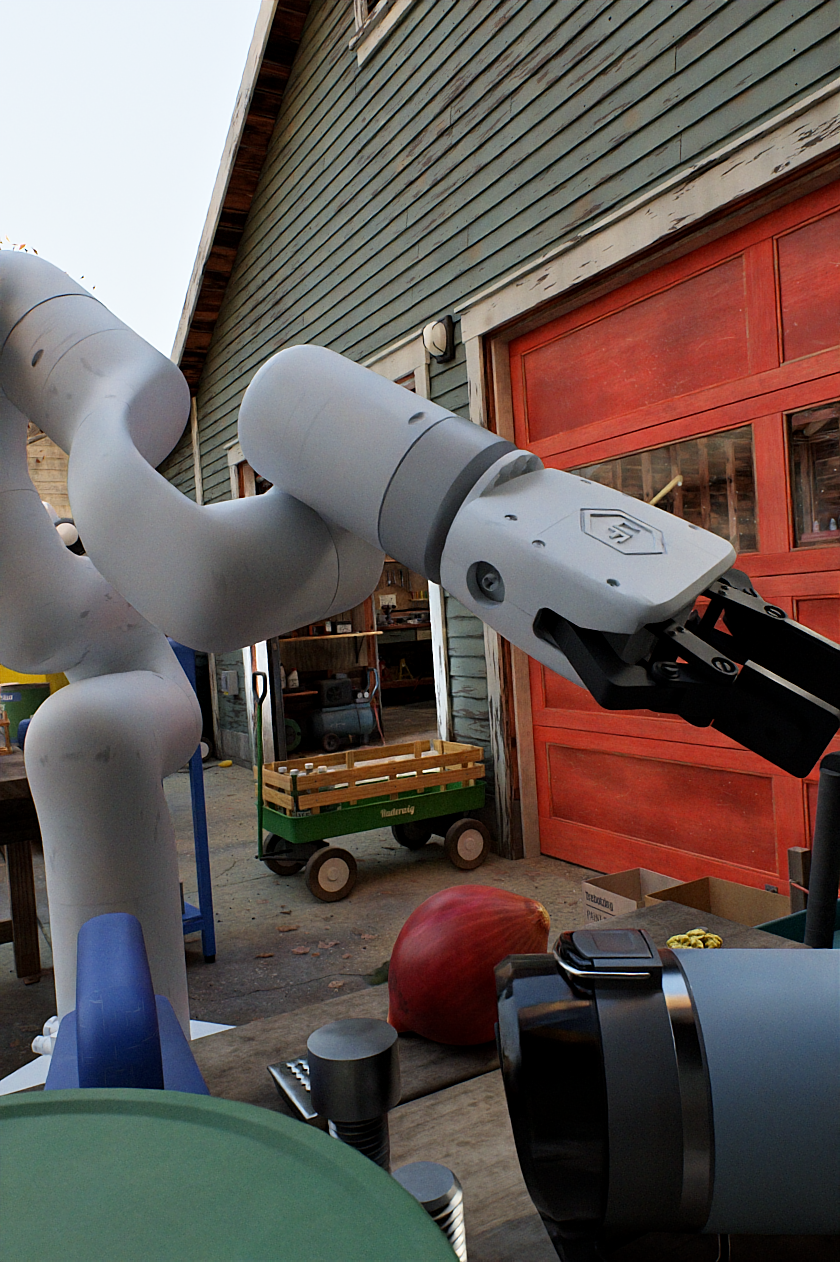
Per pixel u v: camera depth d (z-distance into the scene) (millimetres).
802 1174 249
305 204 5082
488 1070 412
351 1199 136
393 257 4285
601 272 3080
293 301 5313
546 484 417
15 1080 725
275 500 479
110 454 459
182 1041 377
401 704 10445
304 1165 146
